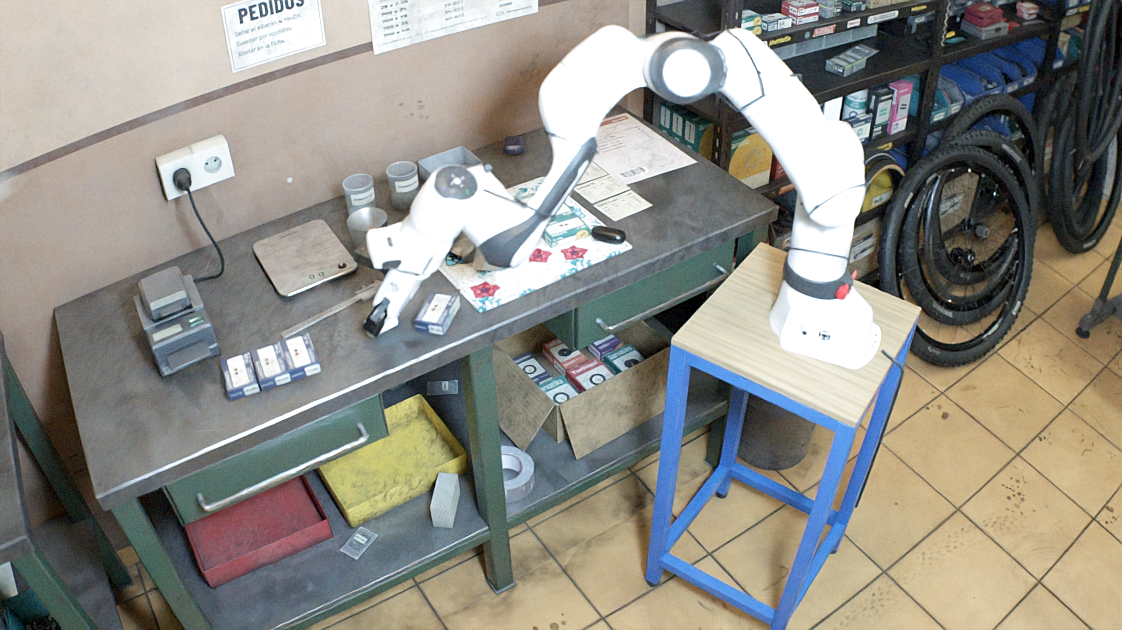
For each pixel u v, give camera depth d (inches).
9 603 62.69
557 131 52.77
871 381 59.06
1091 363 104.79
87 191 63.08
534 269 67.38
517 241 53.92
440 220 52.13
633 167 79.15
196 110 65.17
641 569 85.36
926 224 106.60
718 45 51.75
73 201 62.75
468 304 64.60
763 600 81.56
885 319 64.18
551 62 82.30
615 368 89.72
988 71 111.95
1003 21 104.64
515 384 84.93
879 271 99.54
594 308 67.99
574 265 67.63
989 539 84.53
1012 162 106.04
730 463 87.74
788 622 79.33
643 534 88.75
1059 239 119.40
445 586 84.41
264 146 70.52
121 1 56.60
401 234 54.54
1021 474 91.08
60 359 69.10
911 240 103.76
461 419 87.10
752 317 64.86
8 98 55.05
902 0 88.56
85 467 76.29
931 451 95.09
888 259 98.39
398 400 89.35
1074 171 145.73
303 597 70.86
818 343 61.45
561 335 70.60
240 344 61.80
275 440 57.16
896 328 63.33
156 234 68.87
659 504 75.23
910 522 87.47
